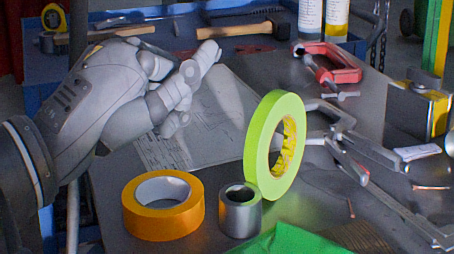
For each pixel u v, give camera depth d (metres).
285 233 0.719
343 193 0.824
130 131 0.404
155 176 0.802
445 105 0.966
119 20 1.718
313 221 0.763
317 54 1.374
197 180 0.792
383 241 0.718
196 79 0.415
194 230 0.745
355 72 1.198
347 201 0.806
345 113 1.030
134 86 0.404
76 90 0.403
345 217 0.771
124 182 0.853
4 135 0.376
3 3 2.750
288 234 0.717
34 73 1.394
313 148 0.948
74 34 0.887
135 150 0.943
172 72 0.428
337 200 0.808
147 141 0.970
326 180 0.857
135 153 0.934
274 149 0.944
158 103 0.409
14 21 2.660
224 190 0.748
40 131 0.398
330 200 0.808
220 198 0.731
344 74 1.188
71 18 0.883
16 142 0.375
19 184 0.368
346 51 1.402
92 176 0.868
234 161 0.909
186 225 0.731
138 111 0.404
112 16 1.822
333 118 1.038
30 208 0.384
